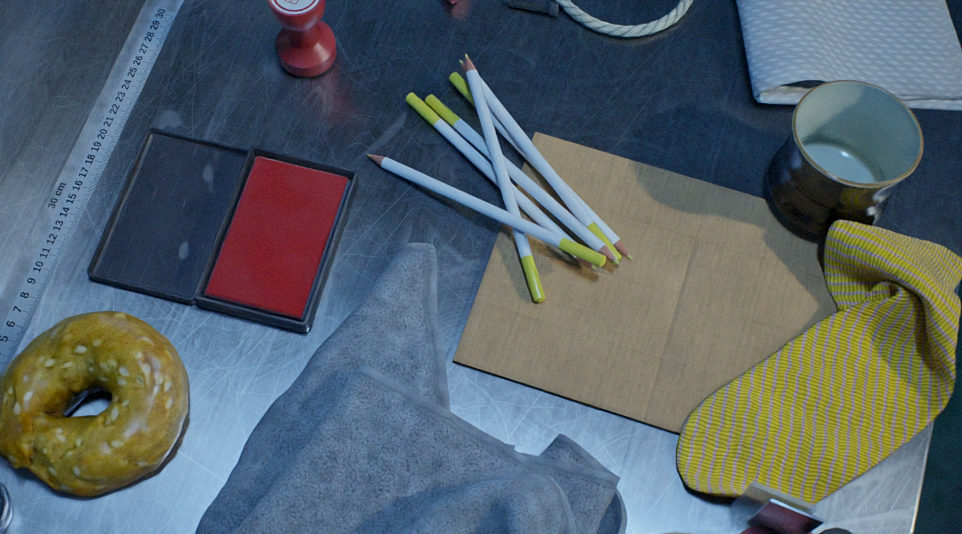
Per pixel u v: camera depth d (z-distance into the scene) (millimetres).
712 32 810
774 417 690
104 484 664
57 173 764
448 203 757
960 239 749
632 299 727
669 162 769
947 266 730
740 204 753
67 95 787
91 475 654
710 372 708
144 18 811
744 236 744
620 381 706
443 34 808
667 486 685
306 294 716
